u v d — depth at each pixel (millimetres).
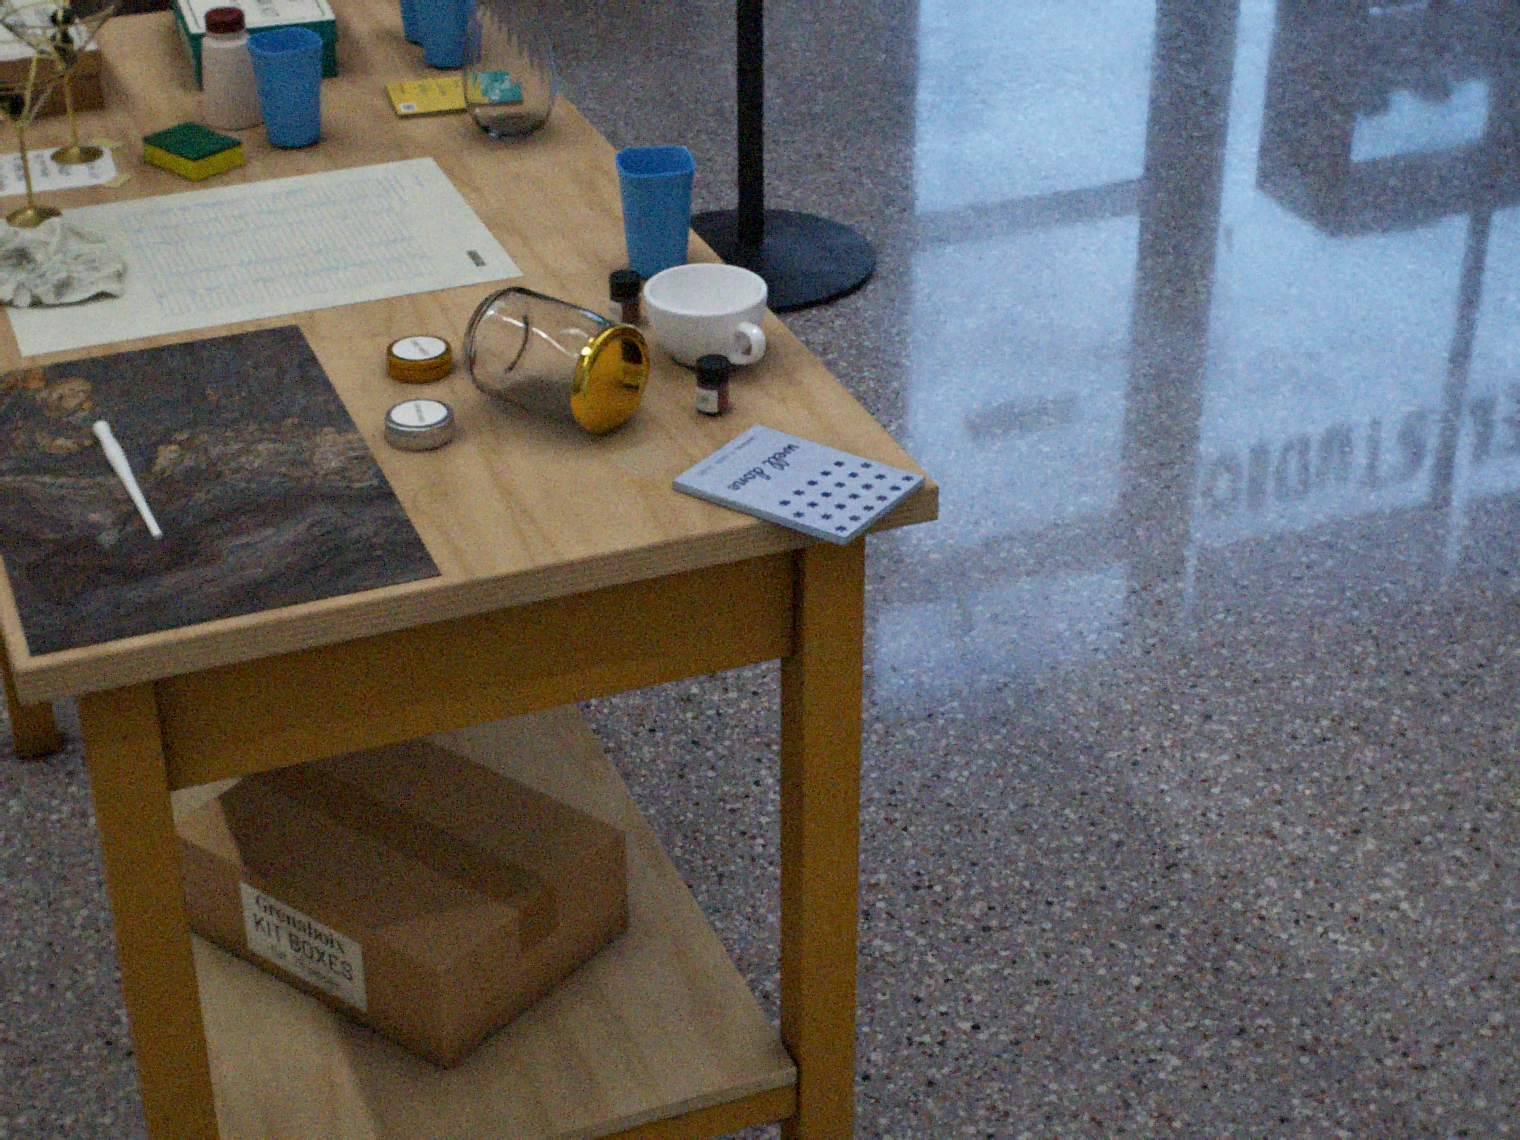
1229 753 3068
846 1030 2145
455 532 1805
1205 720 3130
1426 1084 2566
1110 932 2777
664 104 4995
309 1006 2221
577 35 5352
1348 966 2725
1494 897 2826
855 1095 2557
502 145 2450
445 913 2154
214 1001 2228
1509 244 4376
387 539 1794
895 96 5024
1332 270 4288
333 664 1809
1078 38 5313
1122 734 3105
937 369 3975
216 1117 1942
